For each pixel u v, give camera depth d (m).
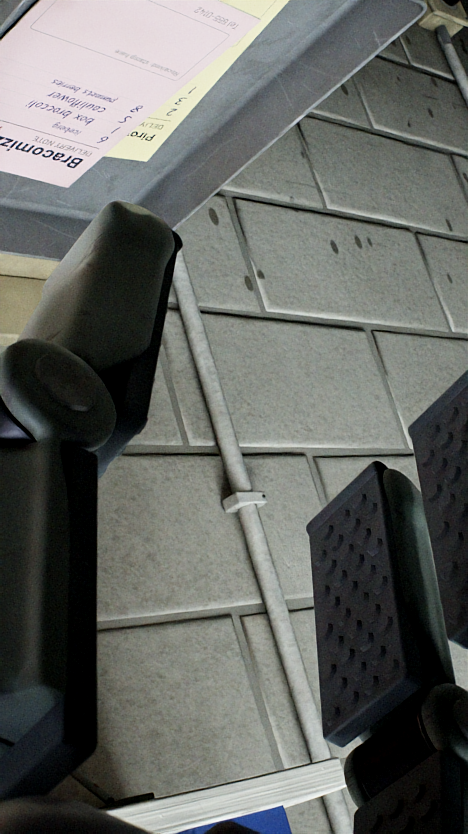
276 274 1.274
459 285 1.501
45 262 1.006
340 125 1.497
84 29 0.736
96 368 0.138
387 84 1.624
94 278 0.153
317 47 0.819
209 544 1.045
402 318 1.387
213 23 0.770
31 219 0.908
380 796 0.160
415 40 1.746
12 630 0.105
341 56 0.803
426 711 0.161
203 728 0.949
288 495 1.135
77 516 0.118
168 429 1.076
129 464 1.027
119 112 0.830
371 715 0.167
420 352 1.381
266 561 1.049
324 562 0.197
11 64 0.745
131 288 0.155
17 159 0.844
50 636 0.104
